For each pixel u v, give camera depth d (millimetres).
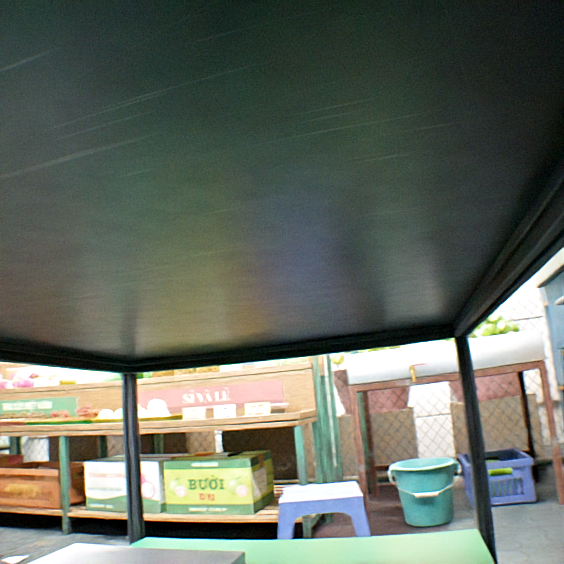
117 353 1099
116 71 193
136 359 1247
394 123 253
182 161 275
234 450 2825
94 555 670
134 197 314
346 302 726
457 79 216
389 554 903
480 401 2675
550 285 987
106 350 1035
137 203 324
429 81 217
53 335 803
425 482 1801
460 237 459
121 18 164
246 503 1910
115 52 181
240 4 165
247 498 1914
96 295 558
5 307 578
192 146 260
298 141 265
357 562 878
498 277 583
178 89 210
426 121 252
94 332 802
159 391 2386
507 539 1479
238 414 2244
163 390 2381
